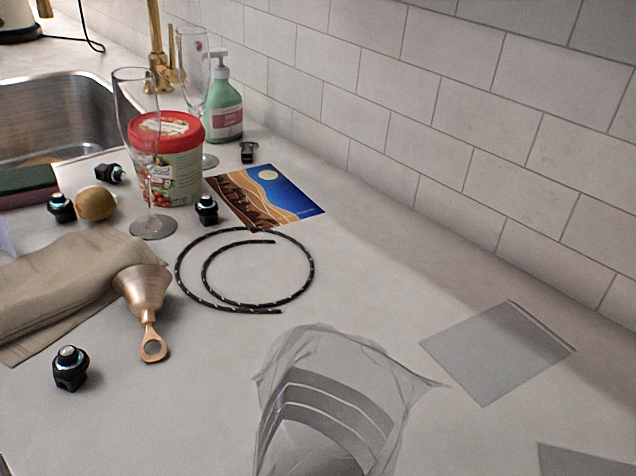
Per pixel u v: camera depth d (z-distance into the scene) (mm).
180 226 739
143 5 1221
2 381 506
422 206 809
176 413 492
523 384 553
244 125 1035
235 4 968
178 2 1107
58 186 761
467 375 557
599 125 575
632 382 567
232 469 451
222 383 524
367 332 597
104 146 1261
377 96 795
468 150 711
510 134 657
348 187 866
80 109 1241
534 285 691
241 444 471
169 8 1142
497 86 646
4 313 539
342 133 882
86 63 1257
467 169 723
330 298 640
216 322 592
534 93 615
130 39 1333
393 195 846
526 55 606
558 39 574
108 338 561
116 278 571
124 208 765
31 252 662
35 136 1208
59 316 567
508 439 497
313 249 719
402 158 803
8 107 1144
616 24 528
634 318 625
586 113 580
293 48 895
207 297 624
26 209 744
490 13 619
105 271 603
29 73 1175
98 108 1216
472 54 655
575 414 526
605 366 583
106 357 540
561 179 629
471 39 649
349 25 785
